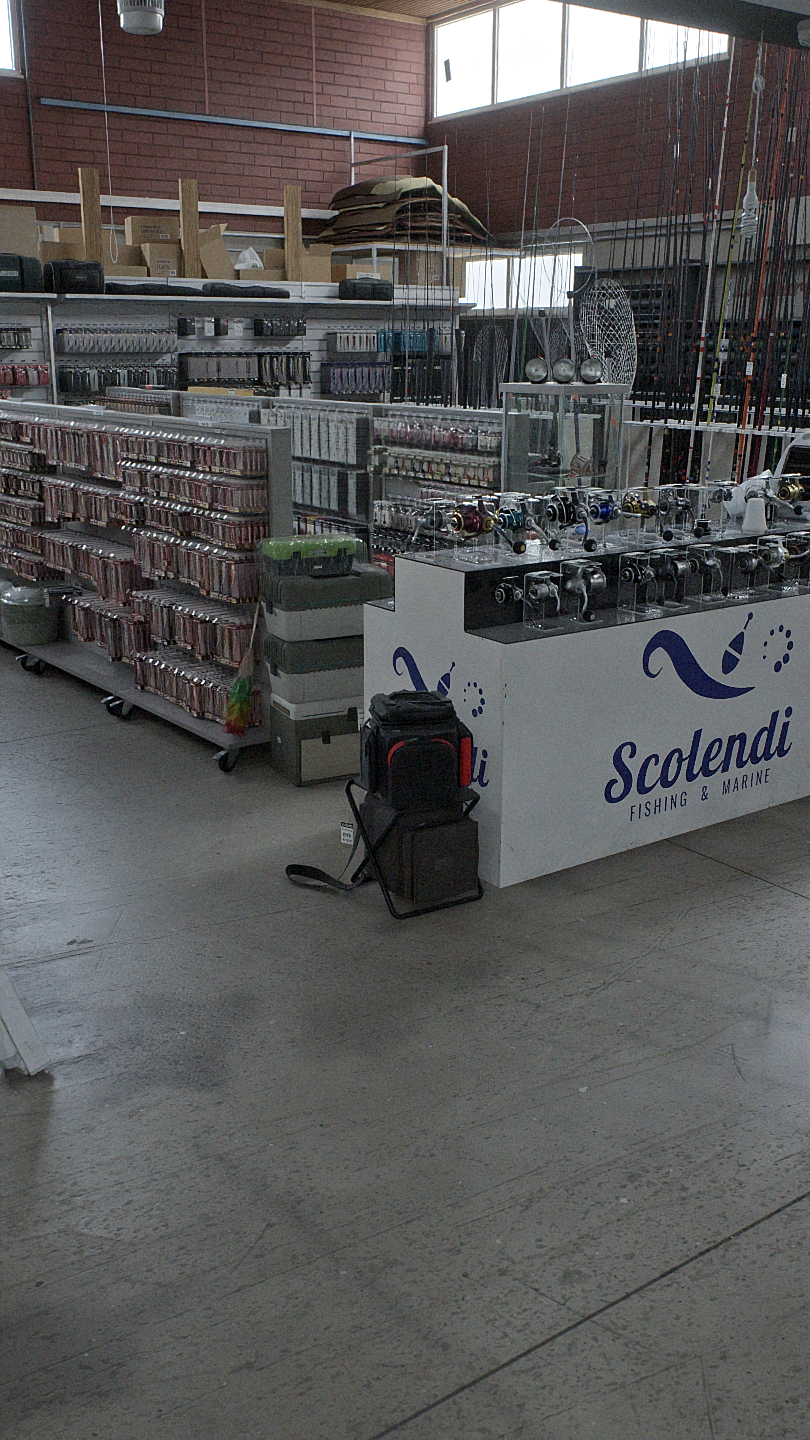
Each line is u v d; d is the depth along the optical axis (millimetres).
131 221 10485
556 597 4112
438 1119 2936
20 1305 2369
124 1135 2875
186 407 8440
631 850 4488
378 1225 2584
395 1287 2415
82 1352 2259
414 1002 3455
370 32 12808
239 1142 2851
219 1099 3012
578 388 5545
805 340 6687
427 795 3780
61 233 10234
